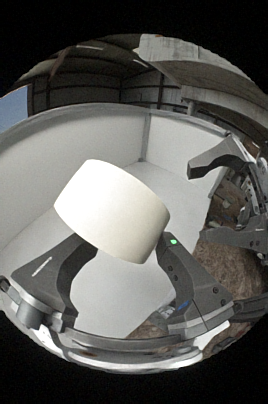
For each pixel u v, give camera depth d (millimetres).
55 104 2892
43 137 312
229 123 2790
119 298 294
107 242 59
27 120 172
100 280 338
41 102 2099
